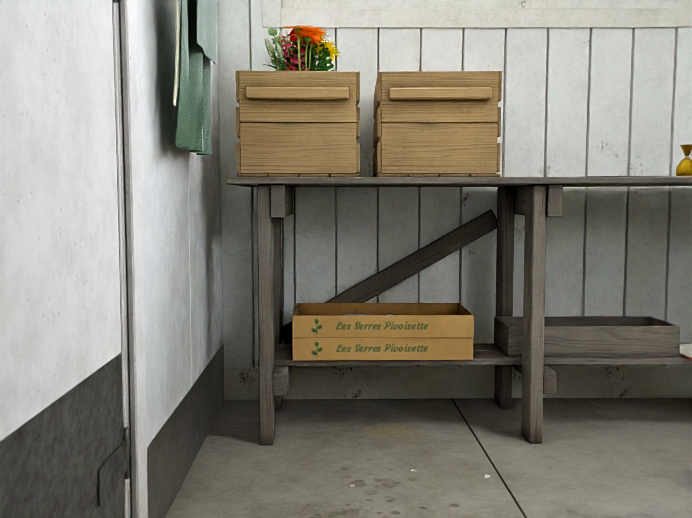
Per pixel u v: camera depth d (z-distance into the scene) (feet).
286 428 7.535
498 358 7.363
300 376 8.595
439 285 8.570
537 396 7.034
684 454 6.808
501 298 8.161
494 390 8.656
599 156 8.495
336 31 8.348
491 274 8.573
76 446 3.568
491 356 7.456
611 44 8.401
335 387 8.613
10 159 2.844
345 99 6.735
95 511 3.862
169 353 5.634
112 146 4.175
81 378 3.646
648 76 8.437
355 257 8.524
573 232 8.556
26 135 2.995
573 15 8.341
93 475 3.826
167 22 5.614
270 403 6.984
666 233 8.580
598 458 6.686
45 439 3.181
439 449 6.905
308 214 8.475
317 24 8.288
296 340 7.240
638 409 8.243
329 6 8.458
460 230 8.380
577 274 8.595
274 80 6.719
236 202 8.447
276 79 6.719
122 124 4.368
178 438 5.941
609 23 8.356
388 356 7.274
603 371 8.666
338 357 7.263
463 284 8.575
